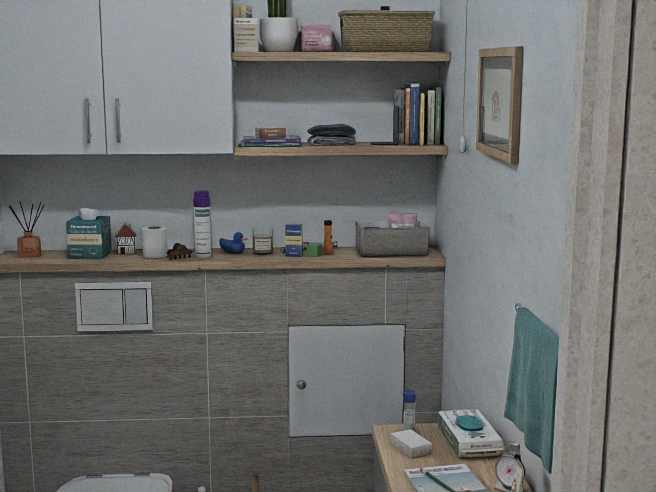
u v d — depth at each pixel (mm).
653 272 845
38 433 3039
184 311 2990
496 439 2151
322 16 3026
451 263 2918
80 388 3018
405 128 2980
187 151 2867
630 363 862
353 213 3166
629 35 798
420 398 3107
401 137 3002
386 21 2861
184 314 2992
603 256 837
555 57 1845
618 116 812
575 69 863
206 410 3063
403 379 3089
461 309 2775
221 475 3114
